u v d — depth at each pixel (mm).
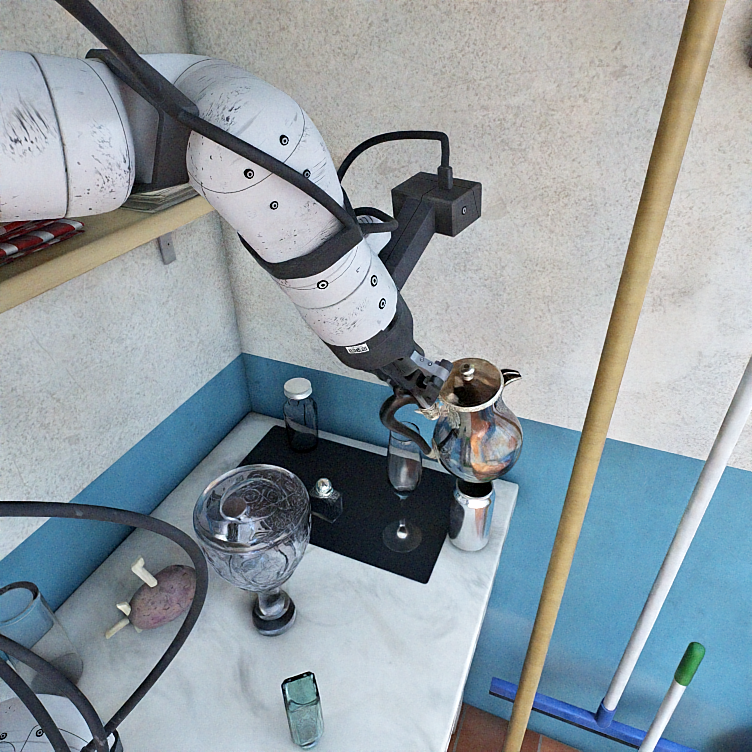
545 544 1078
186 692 707
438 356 942
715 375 778
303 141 280
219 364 1057
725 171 648
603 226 731
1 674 318
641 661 1149
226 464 1052
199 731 670
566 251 767
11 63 224
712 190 663
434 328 915
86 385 776
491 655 1344
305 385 1014
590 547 1037
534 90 679
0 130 217
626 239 729
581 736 1379
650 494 924
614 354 672
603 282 770
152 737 665
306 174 290
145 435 909
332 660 740
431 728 671
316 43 749
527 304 830
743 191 651
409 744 657
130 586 835
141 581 842
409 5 683
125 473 884
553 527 1046
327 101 785
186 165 283
